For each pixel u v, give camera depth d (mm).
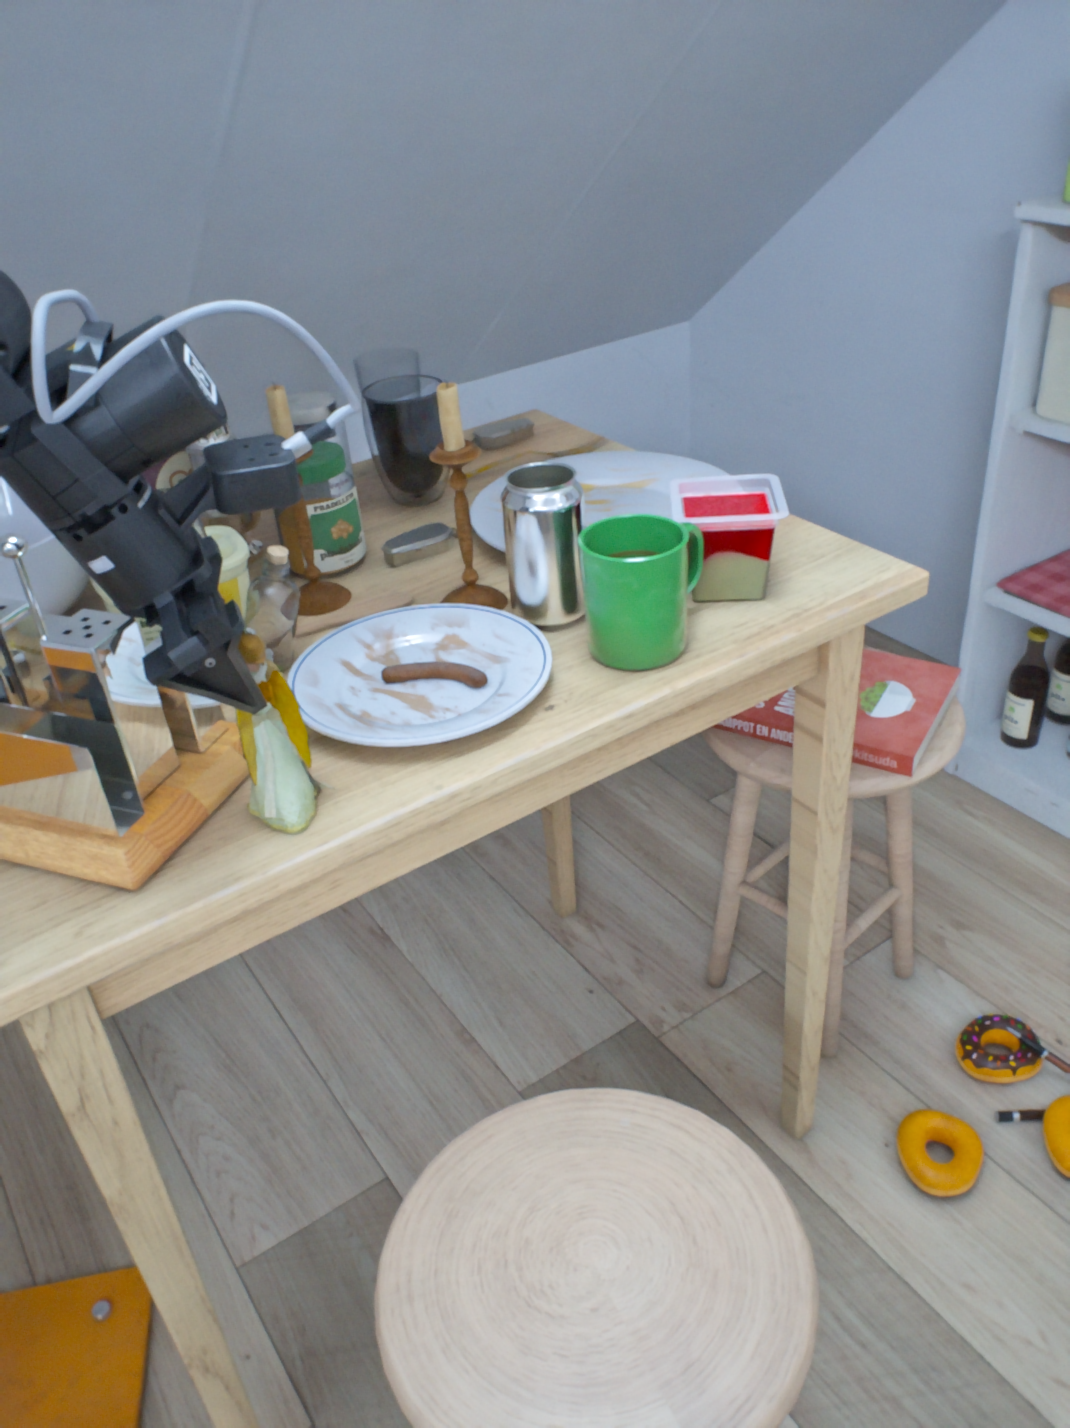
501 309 1977
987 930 1656
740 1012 1564
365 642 927
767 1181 850
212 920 710
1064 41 1639
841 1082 1458
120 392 574
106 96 1061
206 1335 929
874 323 2098
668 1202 842
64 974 667
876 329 2099
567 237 1808
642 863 1832
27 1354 1232
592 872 1823
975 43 1749
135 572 629
